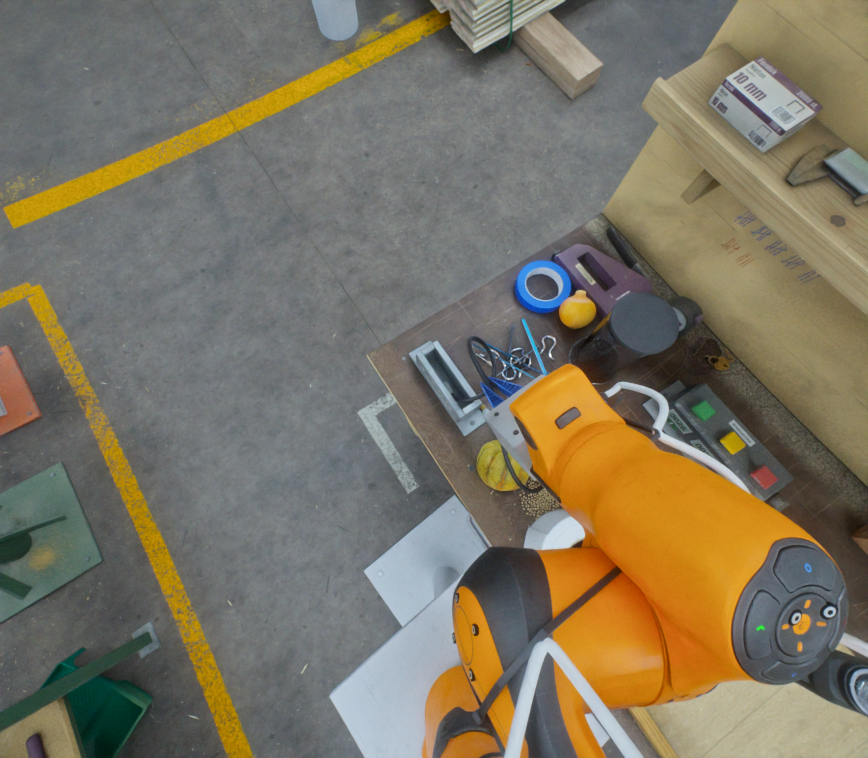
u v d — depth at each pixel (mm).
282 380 1674
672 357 743
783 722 587
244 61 2135
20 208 1894
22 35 2162
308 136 2012
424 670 638
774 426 709
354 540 1505
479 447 701
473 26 1945
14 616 1451
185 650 1414
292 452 1594
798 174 454
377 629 1426
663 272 776
